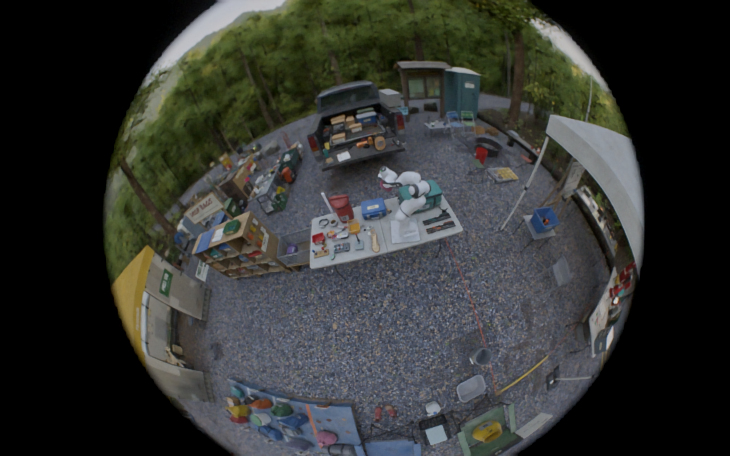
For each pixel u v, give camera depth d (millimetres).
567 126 603
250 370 1499
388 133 3319
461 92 4385
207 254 1783
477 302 1832
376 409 1151
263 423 660
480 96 8842
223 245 1781
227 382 1208
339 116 3731
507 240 2235
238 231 1674
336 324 2009
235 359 1595
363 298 2191
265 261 2157
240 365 1529
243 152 5003
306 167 4723
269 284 2518
